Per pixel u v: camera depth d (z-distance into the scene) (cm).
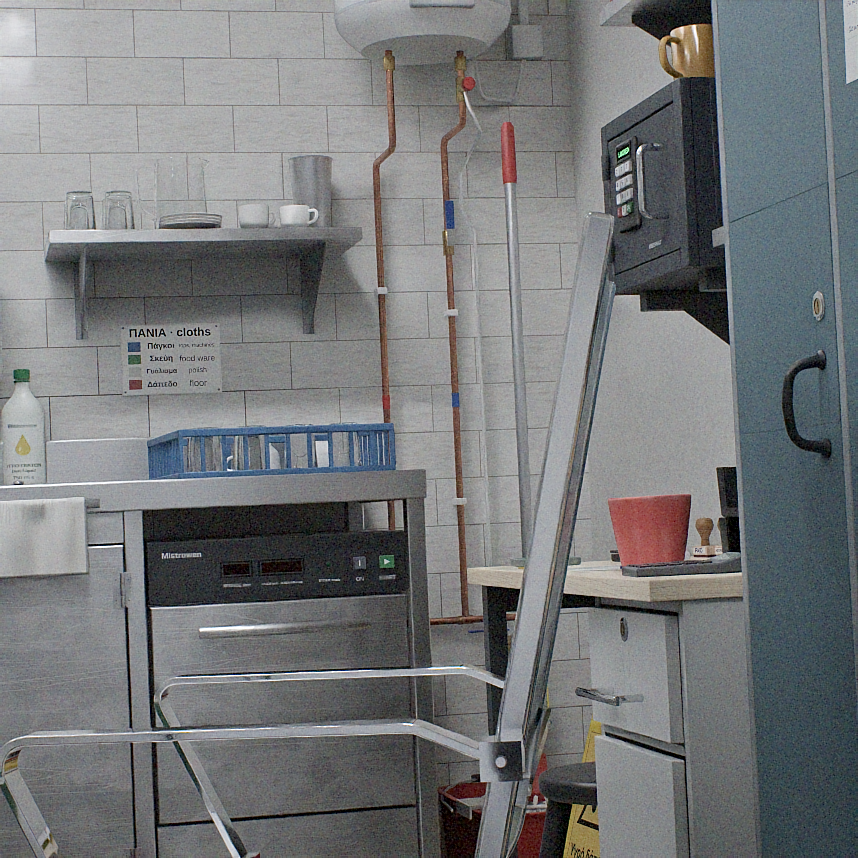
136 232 379.0
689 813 225.0
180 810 340.8
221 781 342.6
